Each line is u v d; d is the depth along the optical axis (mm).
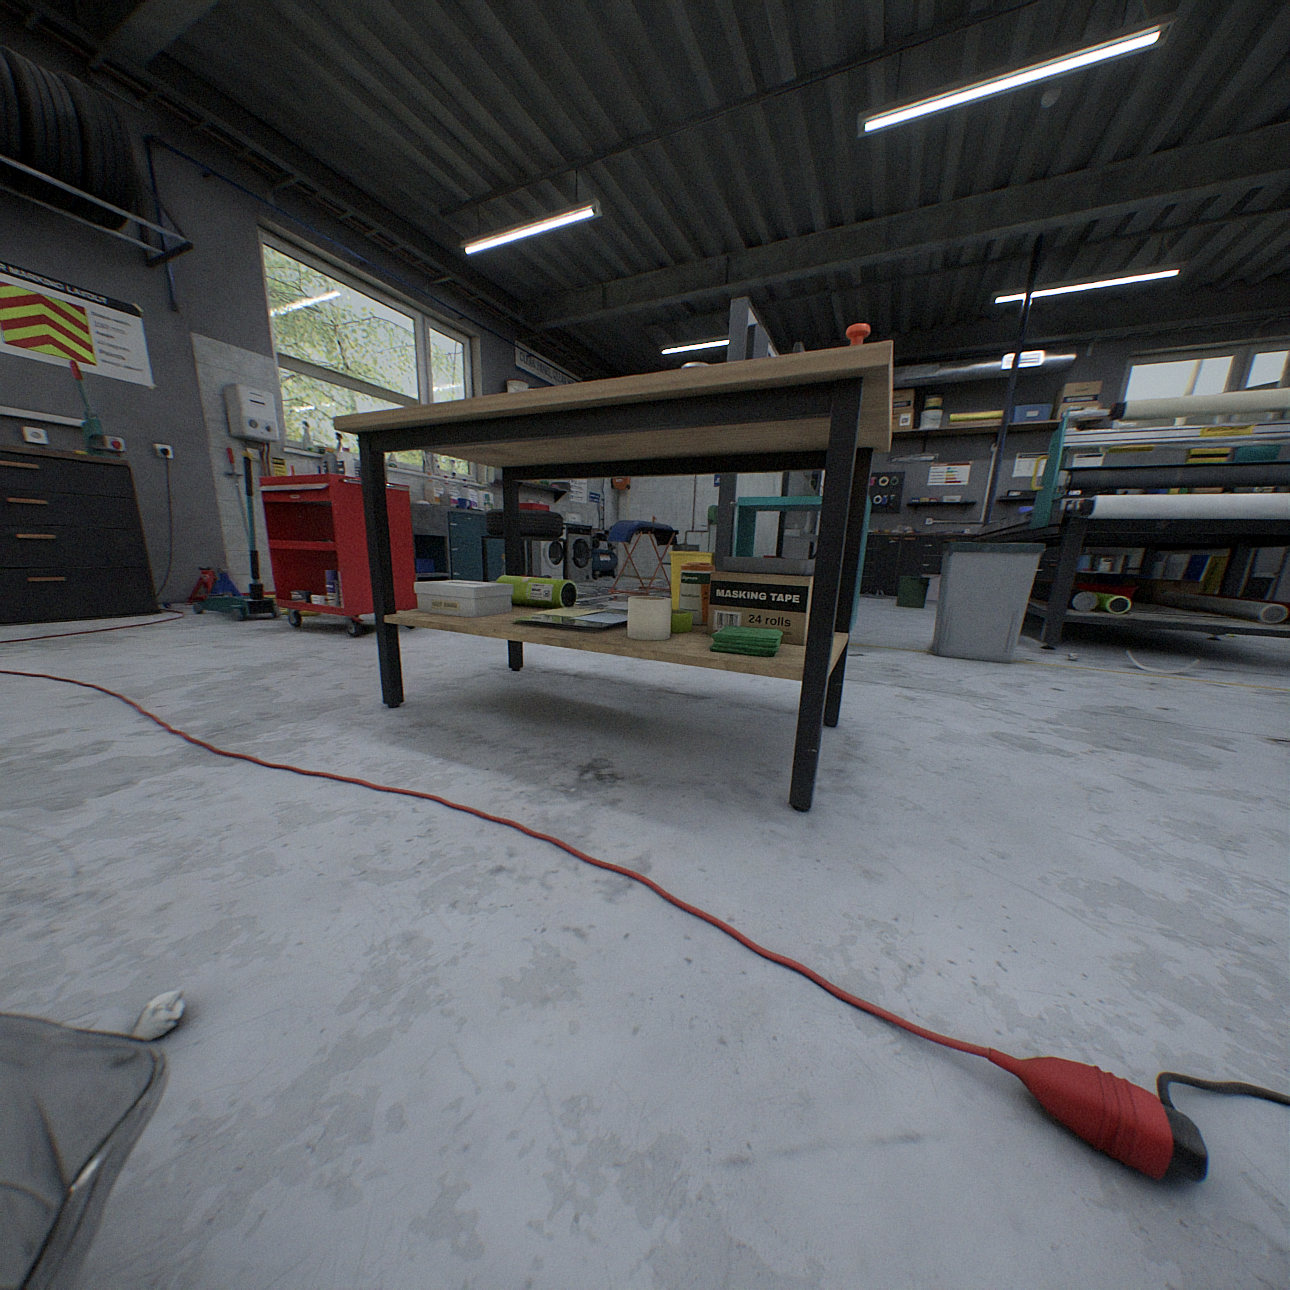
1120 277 4769
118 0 2912
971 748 1373
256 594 3029
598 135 3899
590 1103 460
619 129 3783
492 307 5758
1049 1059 471
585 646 1154
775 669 963
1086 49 2697
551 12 2996
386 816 928
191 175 3501
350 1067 484
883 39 3036
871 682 2068
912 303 6221
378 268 4665
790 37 3054
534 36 3160
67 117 2543
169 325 3456
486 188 4426
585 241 5228
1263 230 4708
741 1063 501
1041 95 3385
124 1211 376
